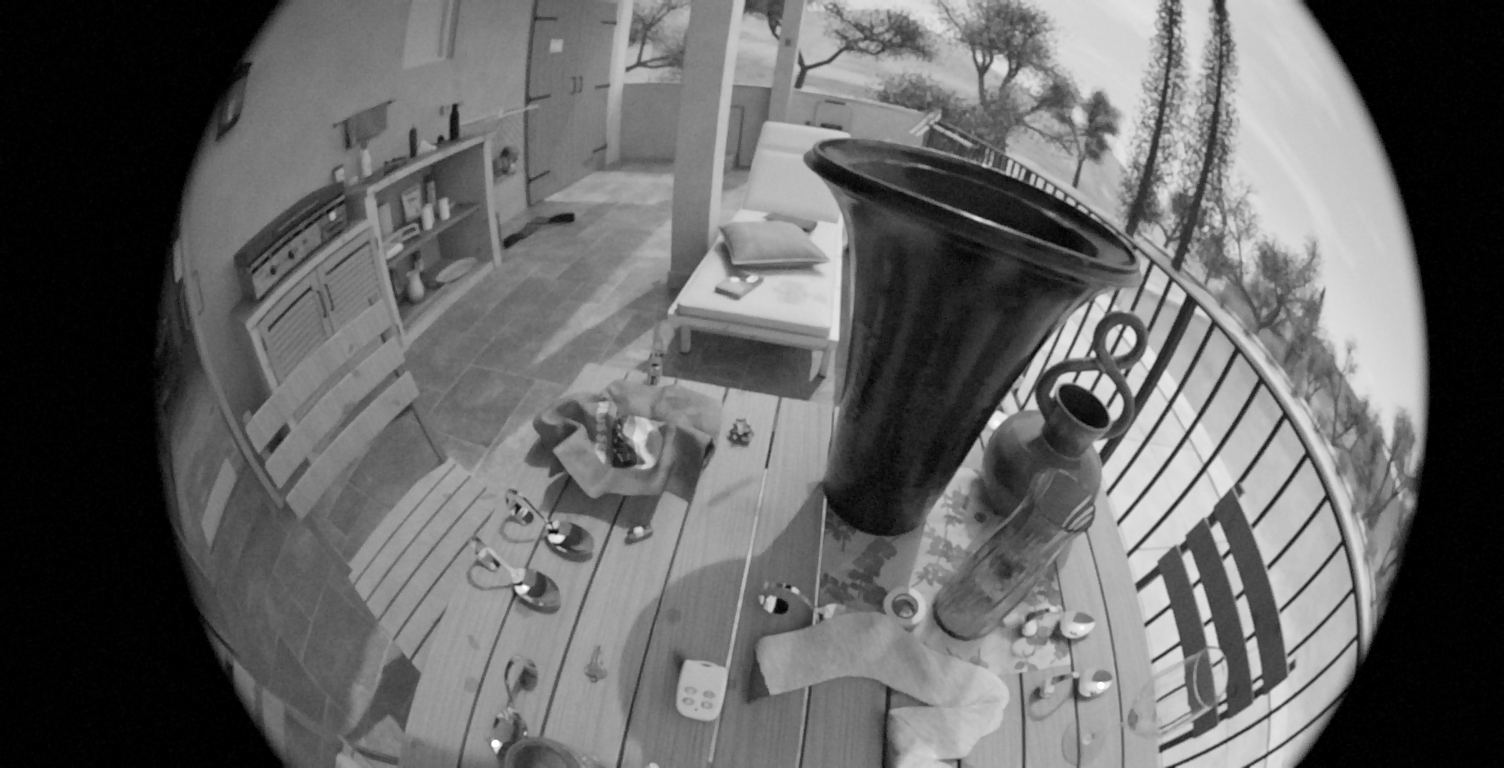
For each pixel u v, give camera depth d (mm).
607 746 271
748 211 2452
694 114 1815
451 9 1394
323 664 469
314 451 1005
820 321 1619
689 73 1687
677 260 2295
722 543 474
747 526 496
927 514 502
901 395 371
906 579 461
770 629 401
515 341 1867
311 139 815
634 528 469
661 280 2449
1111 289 238
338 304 1118
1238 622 328
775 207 2509
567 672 321
